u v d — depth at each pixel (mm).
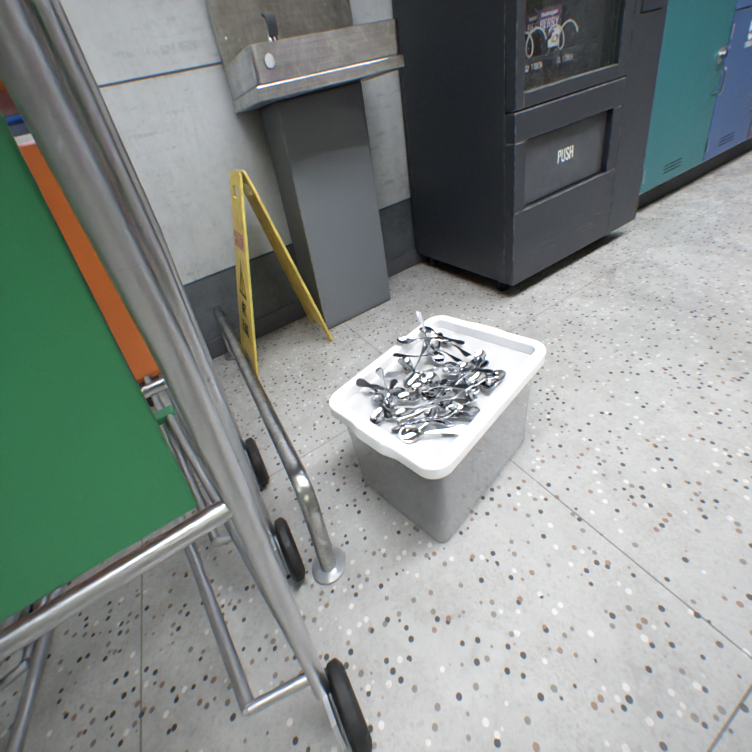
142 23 1269
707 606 638
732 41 1895
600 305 1425
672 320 1264
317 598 784
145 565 323
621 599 672
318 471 1062
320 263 1603
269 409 929
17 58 181
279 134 1404
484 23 1267
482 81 1349
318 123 1421
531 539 788
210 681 705
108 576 314
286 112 1356
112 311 507
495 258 1581
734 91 2051
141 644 785
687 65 1778
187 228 1526
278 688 549
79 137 205
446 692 621
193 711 673
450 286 1825
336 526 910
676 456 869
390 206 1947
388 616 729
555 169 1488
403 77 1710
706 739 522
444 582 757
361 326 1692
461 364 940
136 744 652
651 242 1749
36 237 224
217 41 1358
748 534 711
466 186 1590
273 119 1407
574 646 633
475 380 851
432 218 1866
